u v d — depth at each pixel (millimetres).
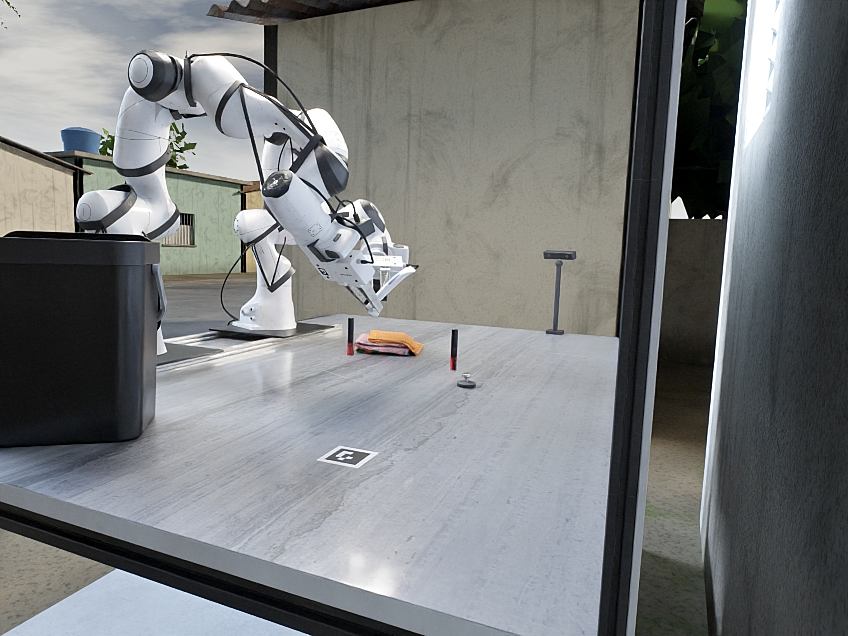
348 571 527
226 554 560
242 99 1154
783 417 864
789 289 901
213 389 1166
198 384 1203
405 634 500
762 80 1804
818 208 754
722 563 1465
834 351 624
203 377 1267
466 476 759
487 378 1351
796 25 1039
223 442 858
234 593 577
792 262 895
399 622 490
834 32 746
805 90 906
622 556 411
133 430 851
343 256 1102
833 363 624
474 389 1239
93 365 817
